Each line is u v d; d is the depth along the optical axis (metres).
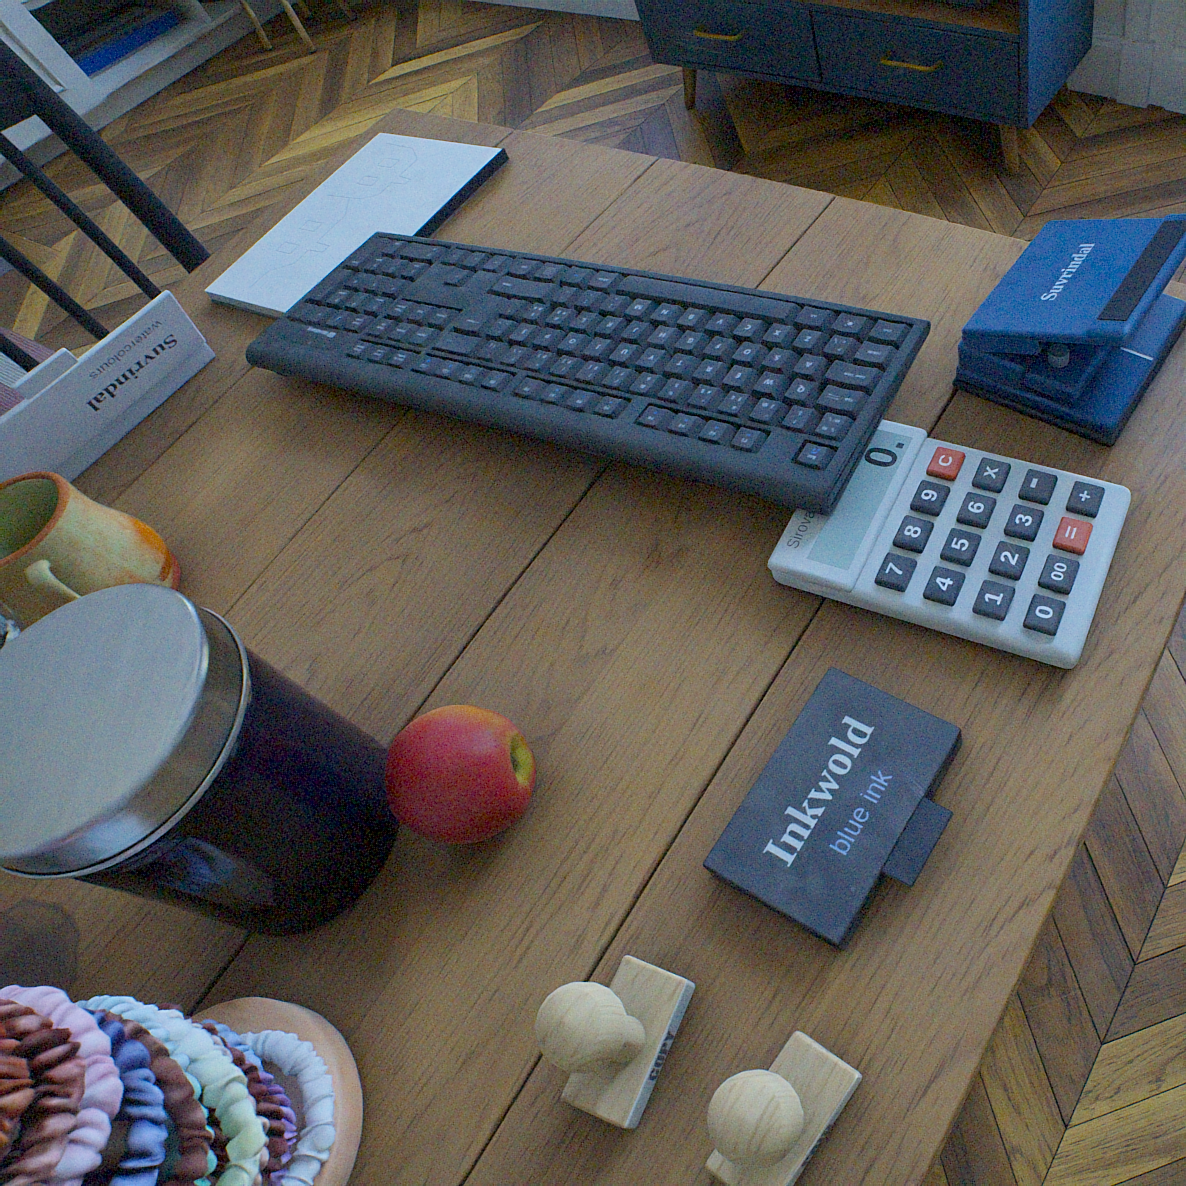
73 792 0.284
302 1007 0.371
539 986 0.376
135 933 0.401
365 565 0.504
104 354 0.533
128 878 0.310
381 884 0.405
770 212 0.634
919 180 1.856
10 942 0.403
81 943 0.400
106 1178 0.331
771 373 0.499
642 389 0.501
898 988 0.365
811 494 0.450
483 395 0.515
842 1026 0.359
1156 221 0.491
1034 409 0.509
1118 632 0.440
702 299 0.542
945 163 1.881
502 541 0.503
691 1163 0.336
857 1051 0.354
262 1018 0.358
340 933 0.394
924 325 0.513
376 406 0.572
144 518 0.543
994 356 0.494
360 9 2.660
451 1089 0.356
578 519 0.506
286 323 0.584
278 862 0.351
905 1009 0.361
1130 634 0.439
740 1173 0.318
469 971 0.381
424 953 0.387
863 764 0.399
